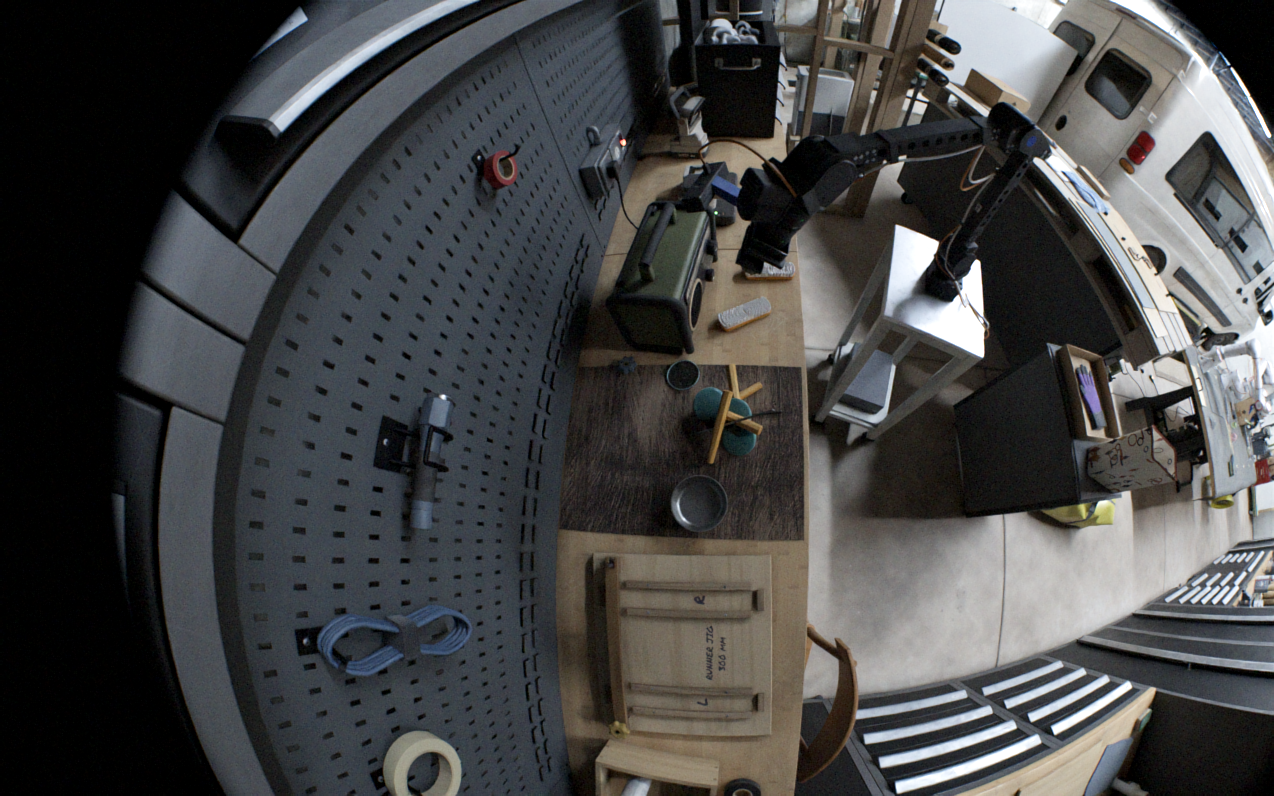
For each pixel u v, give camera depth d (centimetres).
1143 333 70.5
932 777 67.3
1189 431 136.8
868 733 100.5
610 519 70.5
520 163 39.8
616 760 52.6
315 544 16.1
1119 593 148.6
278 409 12.1
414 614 26.3
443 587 34.6
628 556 67.4
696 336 79.3
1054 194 100.2
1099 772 47.1
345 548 19.9
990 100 94.7
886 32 93.4
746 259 50.5
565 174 55.0
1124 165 87.8
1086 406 86.6
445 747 22.5
